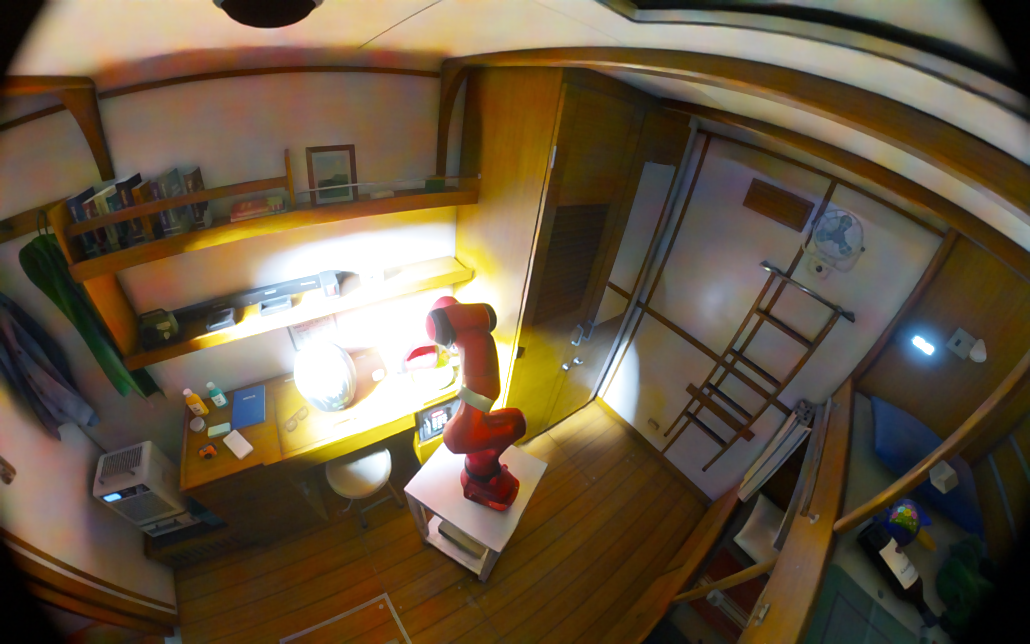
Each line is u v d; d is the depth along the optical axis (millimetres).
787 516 669
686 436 1791
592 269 1321
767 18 217
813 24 184
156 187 576
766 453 1203
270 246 995
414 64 947
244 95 690
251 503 973
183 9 229
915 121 188
